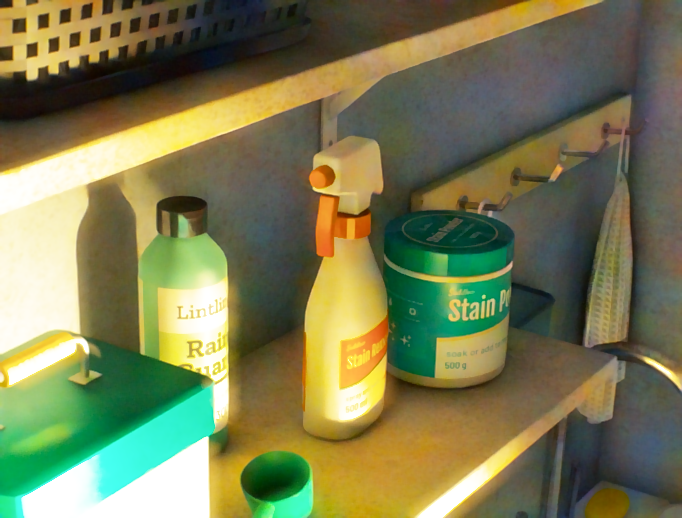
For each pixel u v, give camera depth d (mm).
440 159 1557
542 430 1243
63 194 1092
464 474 1143
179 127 756
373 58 894
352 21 963
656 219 2002
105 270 1152
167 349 1114
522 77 1674
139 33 783
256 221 1306
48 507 824
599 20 1818
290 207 1346
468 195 1592
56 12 726
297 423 1216
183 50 819
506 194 1544
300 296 1392
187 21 811
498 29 1018
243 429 1203
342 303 1151
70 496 839
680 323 2025
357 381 1175
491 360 1284
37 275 1088
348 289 1152
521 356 1346
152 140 740
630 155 1996
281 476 1087
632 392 2100
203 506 970
